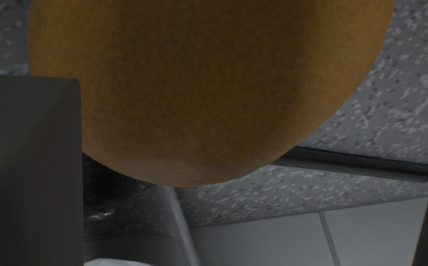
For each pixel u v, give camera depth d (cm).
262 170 33.1
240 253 36.0
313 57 15.1
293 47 14.9
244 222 36.8
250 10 14.3
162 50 14.9
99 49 15.5
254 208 36.1
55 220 6.4
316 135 31.5
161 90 15.4
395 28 26.3
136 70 15.3
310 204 37.0
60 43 16.1
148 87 15.4
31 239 5.4
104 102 16.1
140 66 15.2
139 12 14.8
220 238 36.2
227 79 15.1
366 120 31.3
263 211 36.6
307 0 14.5
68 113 6.7
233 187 33.9
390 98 30.2
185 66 14.9
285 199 36.0
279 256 36.2
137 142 16.6
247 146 16.6
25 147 5.1
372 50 16.6
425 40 27.3
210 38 14.6
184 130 16.0
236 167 17.4
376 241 37.3
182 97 15.4
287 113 15.9
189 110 15.6
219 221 36.5
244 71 15.0
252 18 14.4
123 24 15.0
